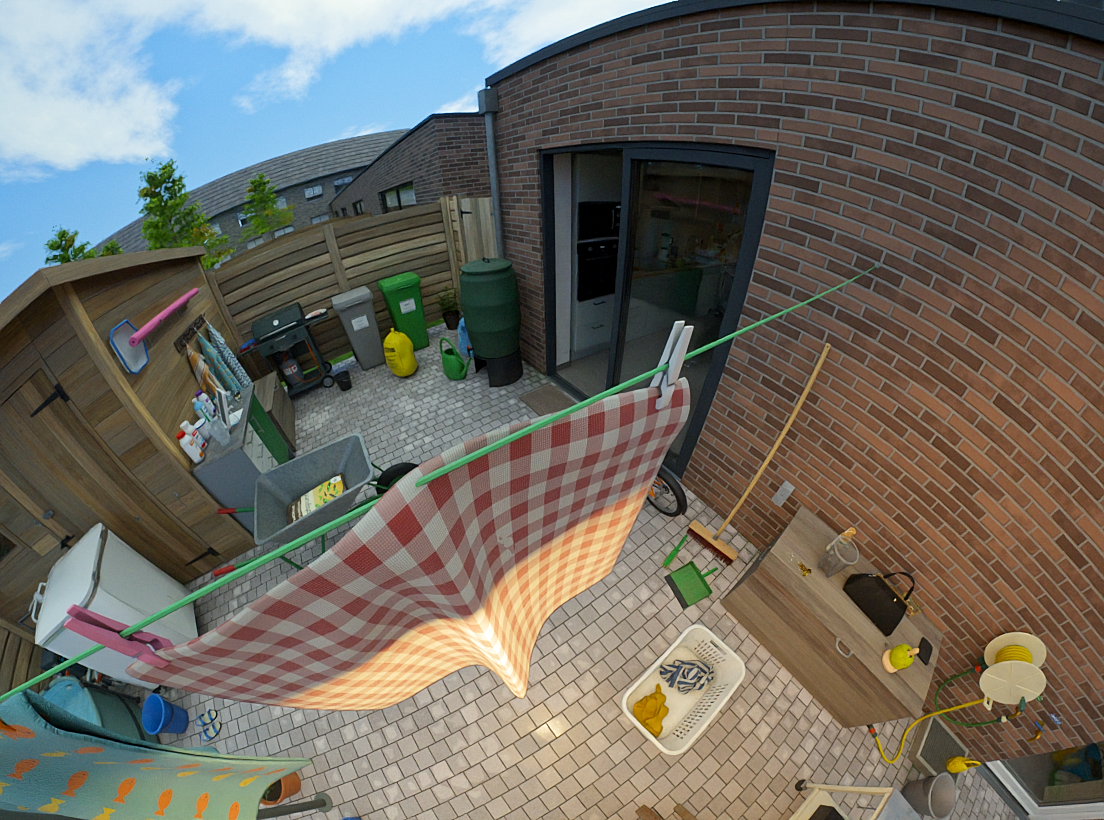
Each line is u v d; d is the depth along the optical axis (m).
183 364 1.699
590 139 1.565
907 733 0.820
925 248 0.572
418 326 3.918
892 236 0.663
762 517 1.833
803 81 0.564
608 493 0.305
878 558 1.161
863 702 0.884
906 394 0.863
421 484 0.160
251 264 2.635
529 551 0.291
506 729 1.322
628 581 1.888
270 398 2.577
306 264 3.050
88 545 0.817
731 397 1.722
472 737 1.290
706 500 2.237
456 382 3.512
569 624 1.723
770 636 1.394
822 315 1.080
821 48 0.413
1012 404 0.449
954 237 0.455
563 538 0.322
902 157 0.466
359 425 3.074
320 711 1.306
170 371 1.499
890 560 1.096
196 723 1.045
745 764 1.048
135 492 1.219
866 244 0.770
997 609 0.535
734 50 0.659
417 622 0.240
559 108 1.570
